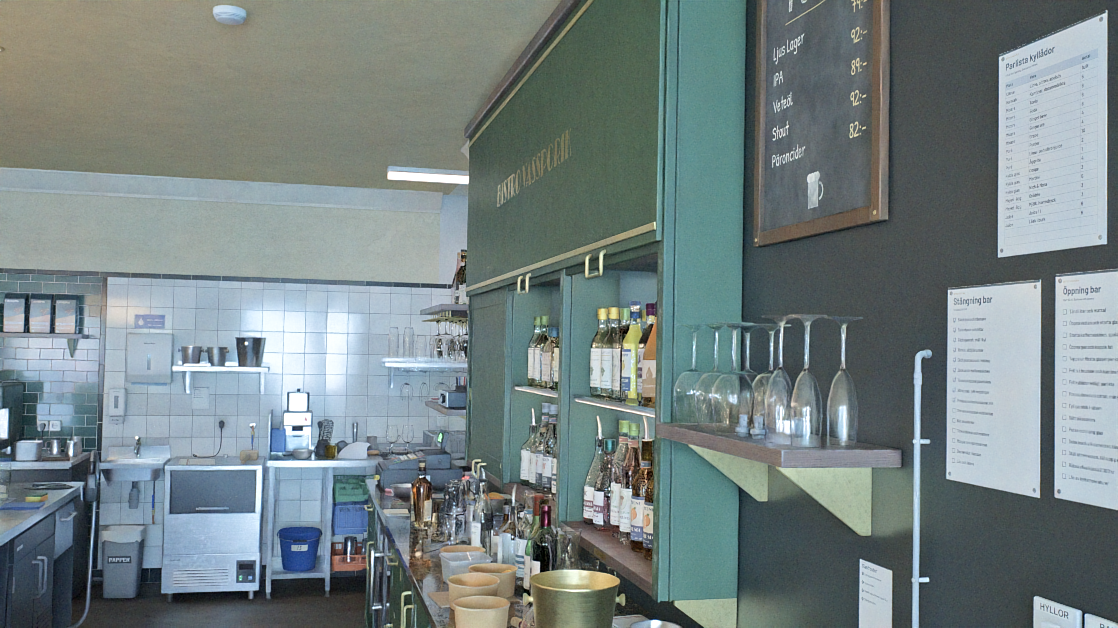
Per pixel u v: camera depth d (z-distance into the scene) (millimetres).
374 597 5262
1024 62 1475
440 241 7769
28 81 4643
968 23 1607
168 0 3507
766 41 2299
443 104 4917
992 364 1525
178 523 6690
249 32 3847
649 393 2639
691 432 2088
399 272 7690
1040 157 1438
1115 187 1306
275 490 7434
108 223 7221
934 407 1665
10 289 7057
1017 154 1484
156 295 7278
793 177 2153
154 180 7212
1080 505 1349
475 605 2782
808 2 2110
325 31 3816
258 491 6812
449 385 7753
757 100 2308
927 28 1713
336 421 7548
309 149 6111
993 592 1512
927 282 1693
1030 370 1445
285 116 5244
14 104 5102
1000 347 1509
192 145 6062
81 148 6228
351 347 7587
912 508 1716
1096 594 1318
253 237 7449
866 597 1845
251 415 7408
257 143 5962
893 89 1807
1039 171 1439
